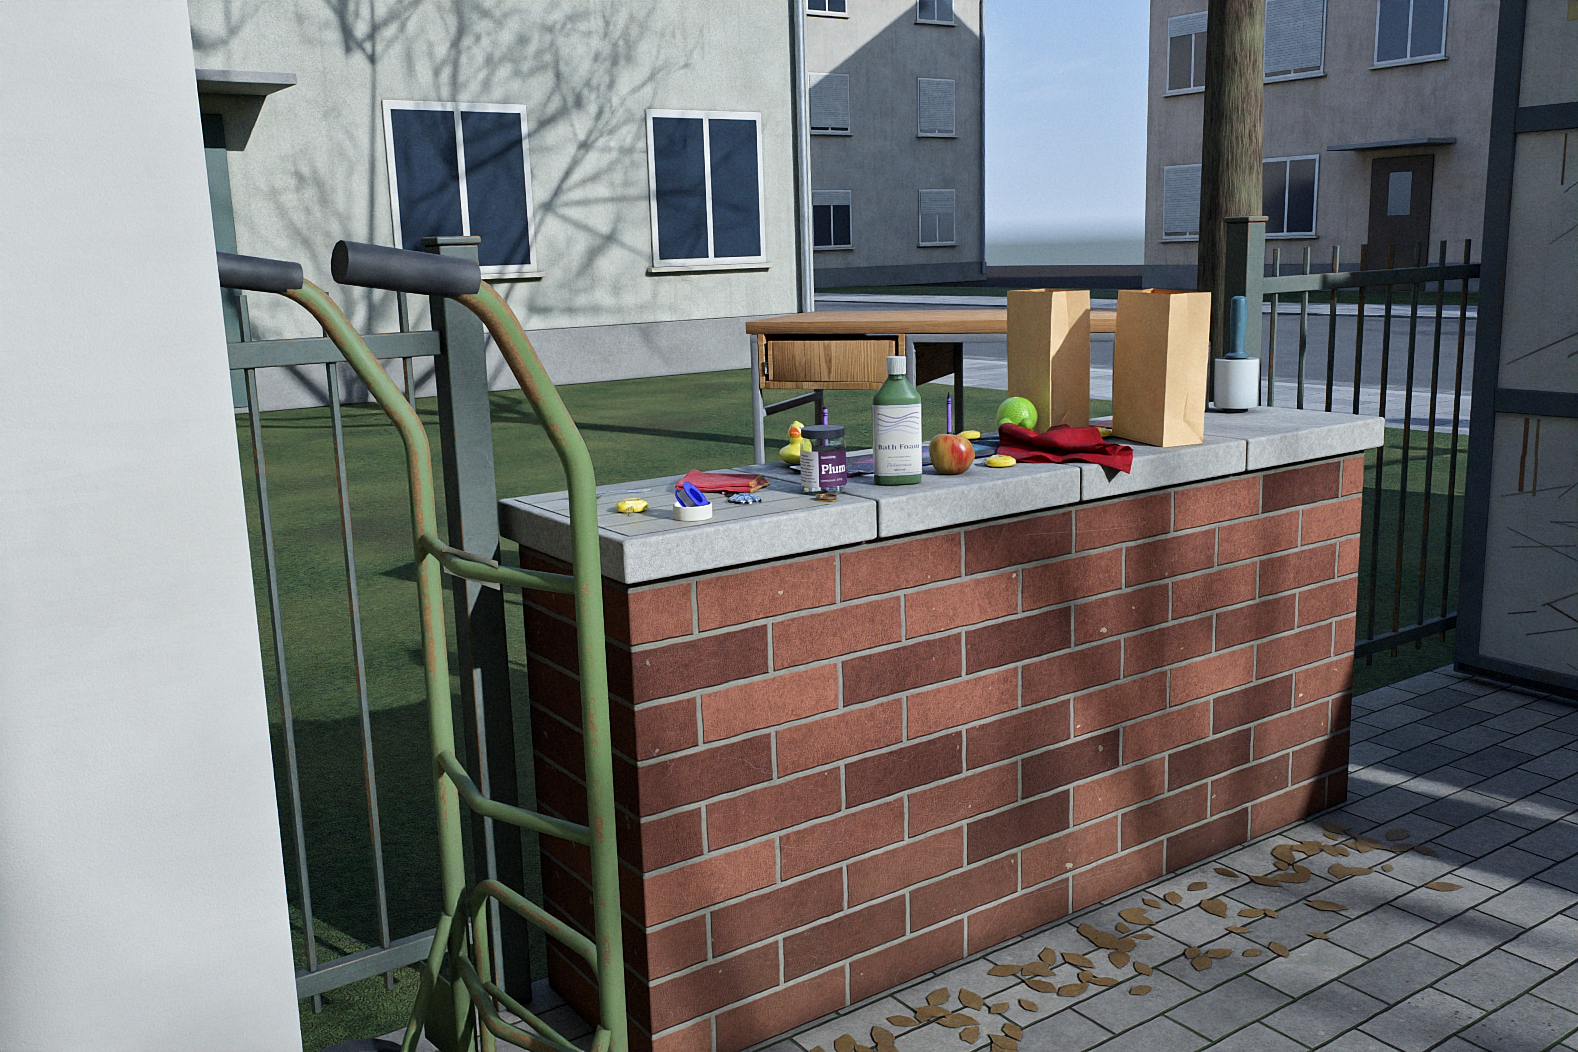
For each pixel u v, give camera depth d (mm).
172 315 902
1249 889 2585
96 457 888
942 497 2146
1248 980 2275
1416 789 3019
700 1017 2061
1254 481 2630
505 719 2173
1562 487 3450
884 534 2090
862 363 3794
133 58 868
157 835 943
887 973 2268
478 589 2116
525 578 1376
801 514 1998
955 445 2248
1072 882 2497
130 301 886
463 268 1175
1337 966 2311
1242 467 2555
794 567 2040
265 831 985
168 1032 967
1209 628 2617
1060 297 2597
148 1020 958
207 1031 982
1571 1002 2190
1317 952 2356
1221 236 6345
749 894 2081
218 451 930
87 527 891
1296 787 2853
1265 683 2742
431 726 1629
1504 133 3435
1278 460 2613
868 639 2142
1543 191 3392
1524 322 3471
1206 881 2621
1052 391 2617
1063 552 2361
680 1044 2048
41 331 861
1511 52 3397
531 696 2212
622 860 2017
